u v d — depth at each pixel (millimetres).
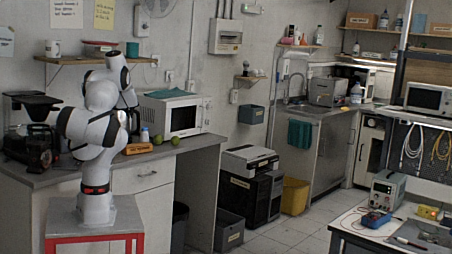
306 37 4869
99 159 1891
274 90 4547
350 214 2330
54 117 2673
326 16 5137
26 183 2091
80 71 2751
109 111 1602
